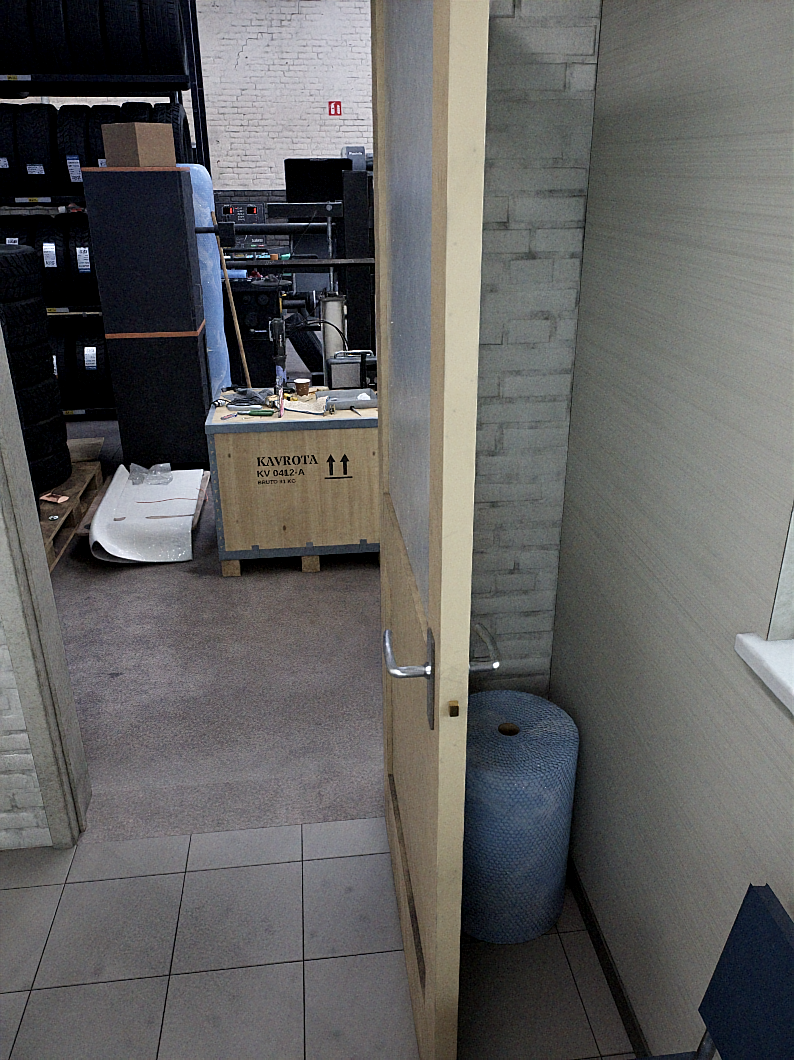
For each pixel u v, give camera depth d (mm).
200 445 4708
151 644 3199
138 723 2744
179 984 1866
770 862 1162
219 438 3465
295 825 2315
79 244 5500
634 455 1570
